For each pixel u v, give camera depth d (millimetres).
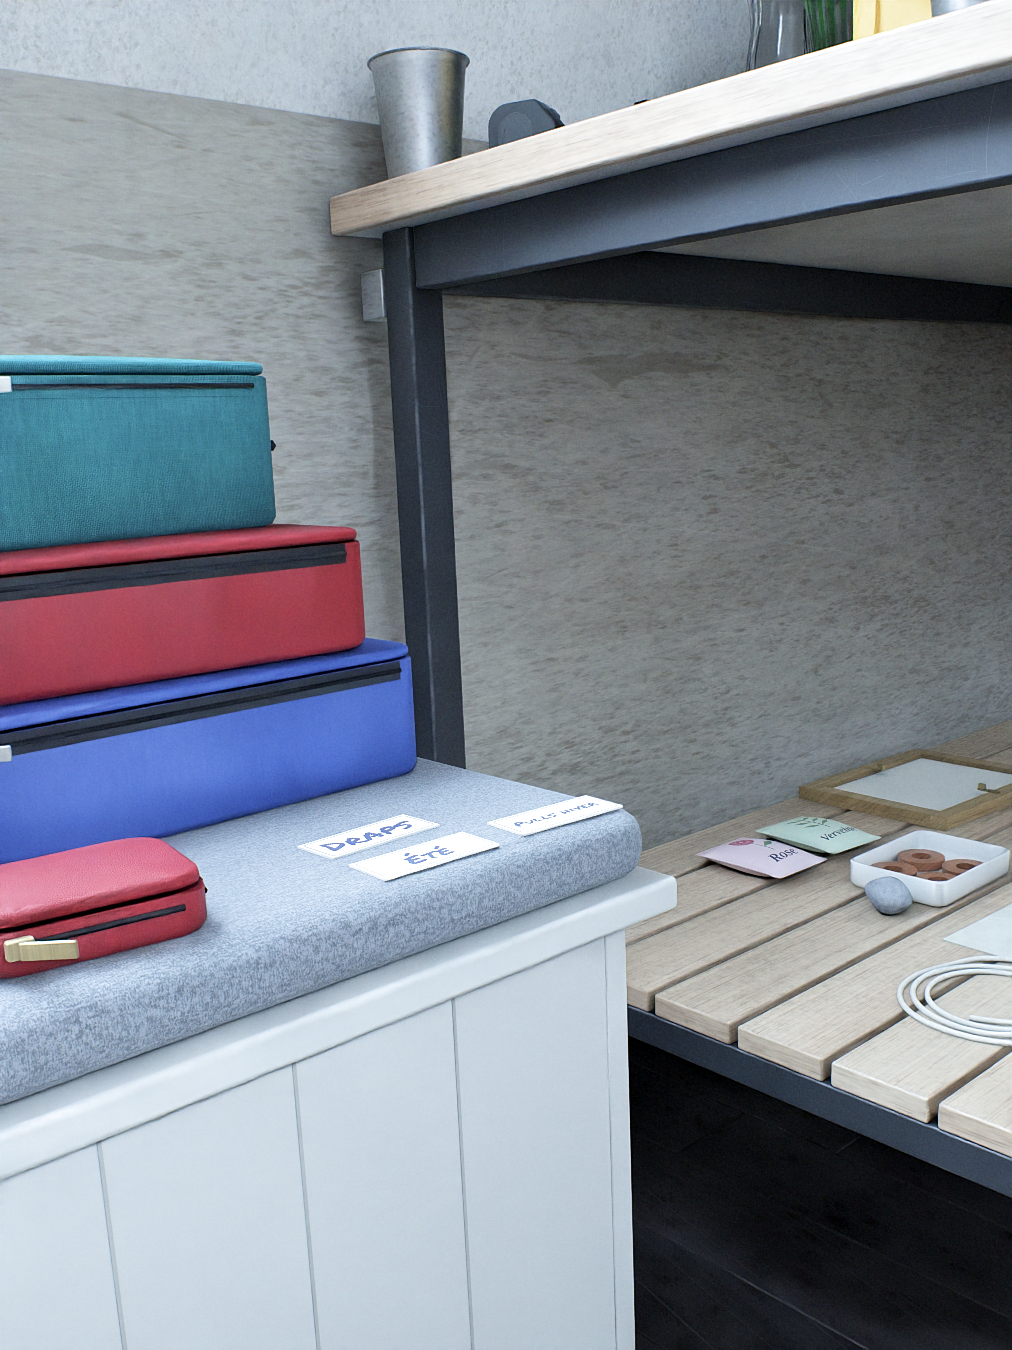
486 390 1226
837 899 1156
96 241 957
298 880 640
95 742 681
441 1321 703
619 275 1223
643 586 1406
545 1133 741
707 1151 1209
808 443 1577
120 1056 535
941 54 651
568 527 1319
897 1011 930
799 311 1417
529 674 1307
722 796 1543
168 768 713
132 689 703
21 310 926
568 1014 742
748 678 1551
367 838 700
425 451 1083
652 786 1455
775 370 1517
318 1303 643
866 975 993
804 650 1621
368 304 1095
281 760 763
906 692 1797
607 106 1260
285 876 647
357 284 1115
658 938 1086
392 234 1059
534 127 976
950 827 1338
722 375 1454
